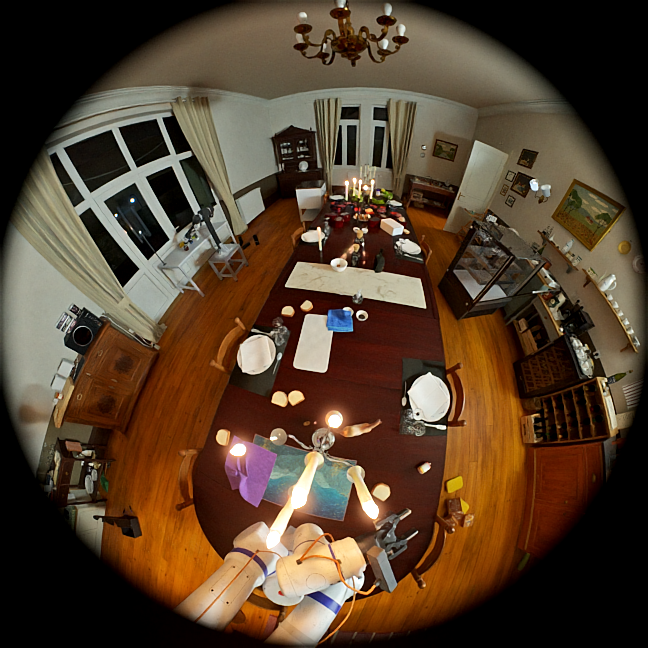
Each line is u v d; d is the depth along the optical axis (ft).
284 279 4.504
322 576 0.367
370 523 1.446
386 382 2.807
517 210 5.080
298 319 3.716
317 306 3.890
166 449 3.710
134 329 5.302
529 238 4.645
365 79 4.993
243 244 10.759
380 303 3.831
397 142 9.714
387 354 3.113
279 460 2.145
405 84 4.738
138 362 4.816
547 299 3.368
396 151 10.480
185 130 4.302
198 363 5.778
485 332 5.667
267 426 2.482
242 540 0.865
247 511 1.586
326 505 1.691
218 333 6.565
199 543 1.864
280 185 15.077
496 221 7.087
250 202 11.849
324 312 3.780
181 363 5.780
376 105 7.796
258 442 2.314
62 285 1.938
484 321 5.986
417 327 3.396
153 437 3.879
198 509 1.465
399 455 2.063
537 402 3.065
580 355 1.708
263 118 9.123
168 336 6.628
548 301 3.319
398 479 1.832
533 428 2.633
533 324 4.616
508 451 2.859
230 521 1.432
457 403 2.387
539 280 3.742
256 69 3.140
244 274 8.689
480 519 1.826
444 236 10.368
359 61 3.041
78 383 2.130
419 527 1.256
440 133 7.920
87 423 2.113
